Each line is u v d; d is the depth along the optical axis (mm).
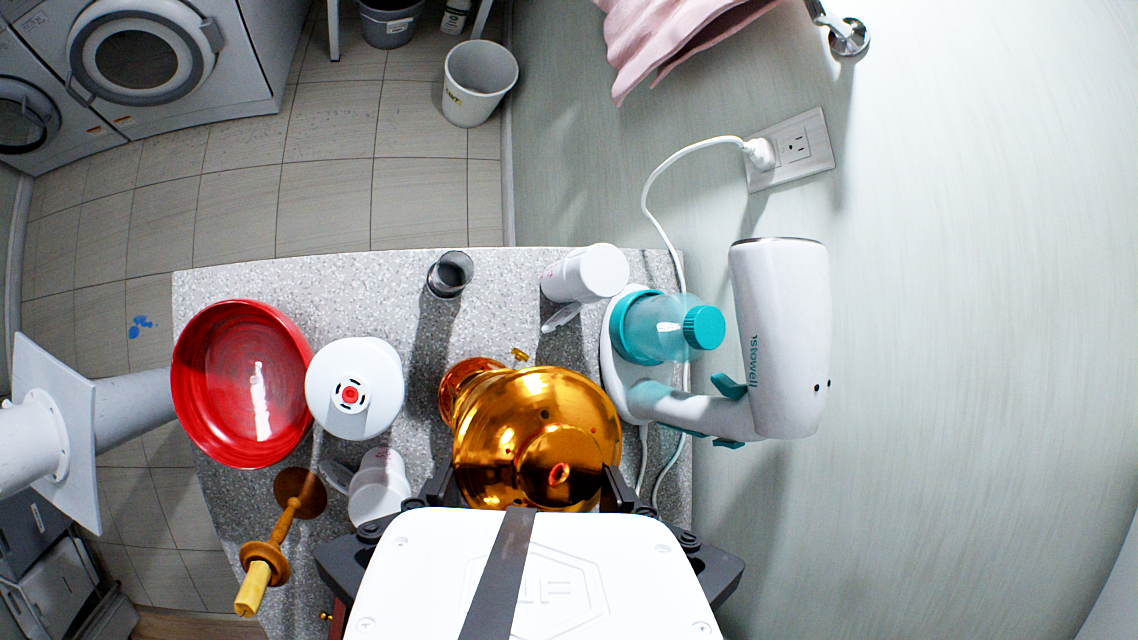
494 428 171
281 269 281
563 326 419
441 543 98
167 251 719
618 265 330
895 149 244
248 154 850
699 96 447
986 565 167
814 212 334
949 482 218
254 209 884
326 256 303
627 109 597
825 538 332
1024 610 115
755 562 421
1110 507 72
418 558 90
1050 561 110
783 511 387
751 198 404
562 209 865
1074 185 107
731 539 463
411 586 78
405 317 341
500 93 1006
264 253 912
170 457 710
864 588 277
